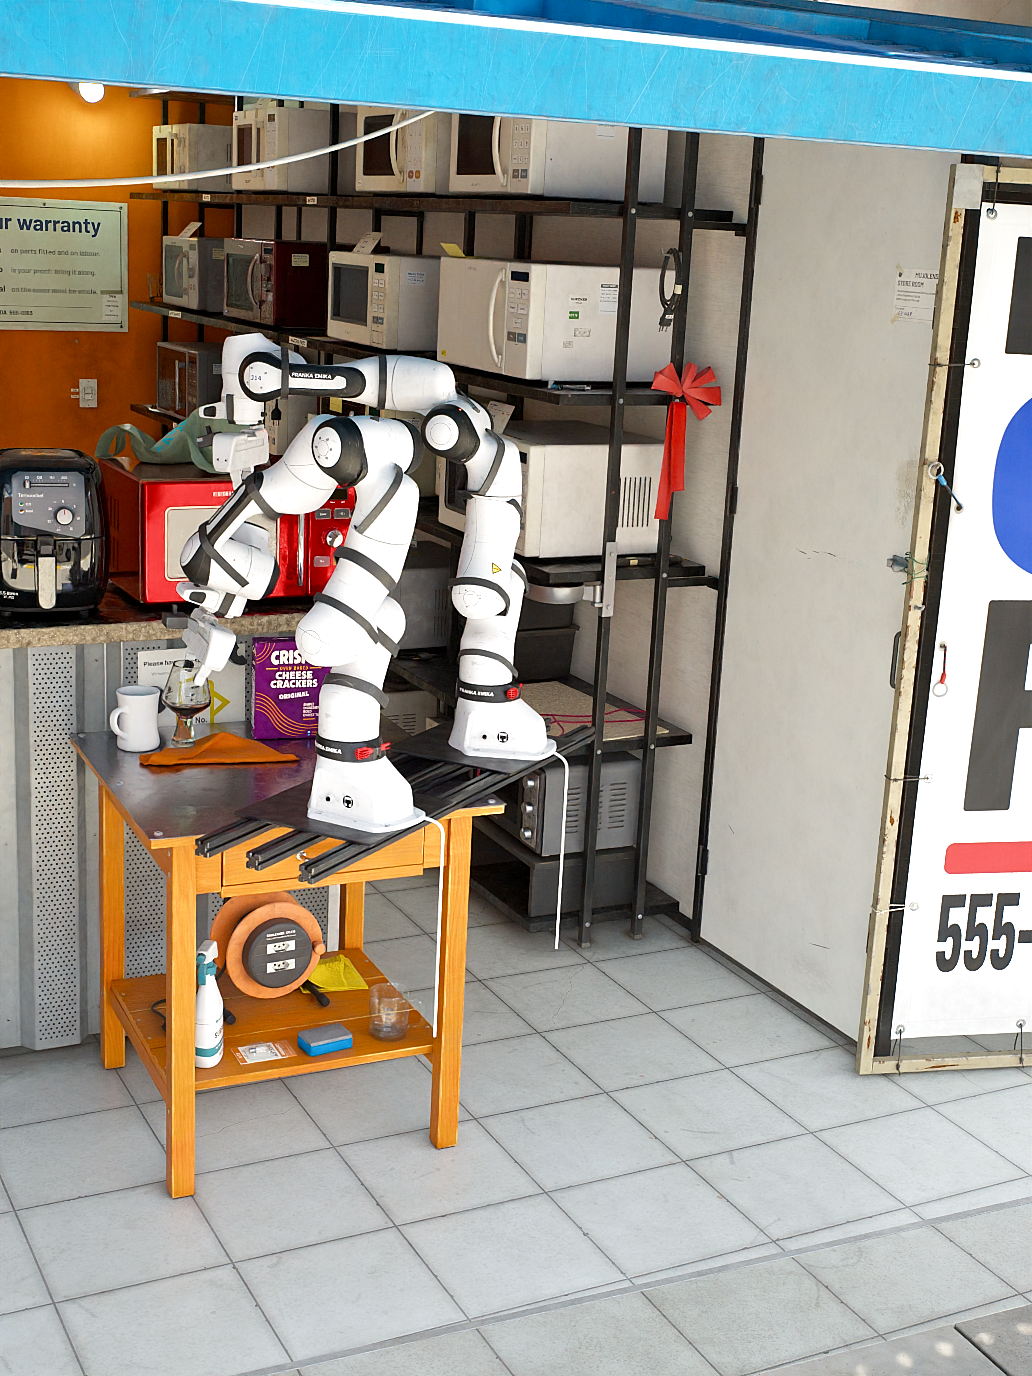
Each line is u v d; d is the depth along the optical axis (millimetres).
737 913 4579
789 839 4351
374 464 3054
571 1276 3218
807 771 4266
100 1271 3160
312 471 3153
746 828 4515
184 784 3466
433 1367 2941
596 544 4589
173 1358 2930
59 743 3784
